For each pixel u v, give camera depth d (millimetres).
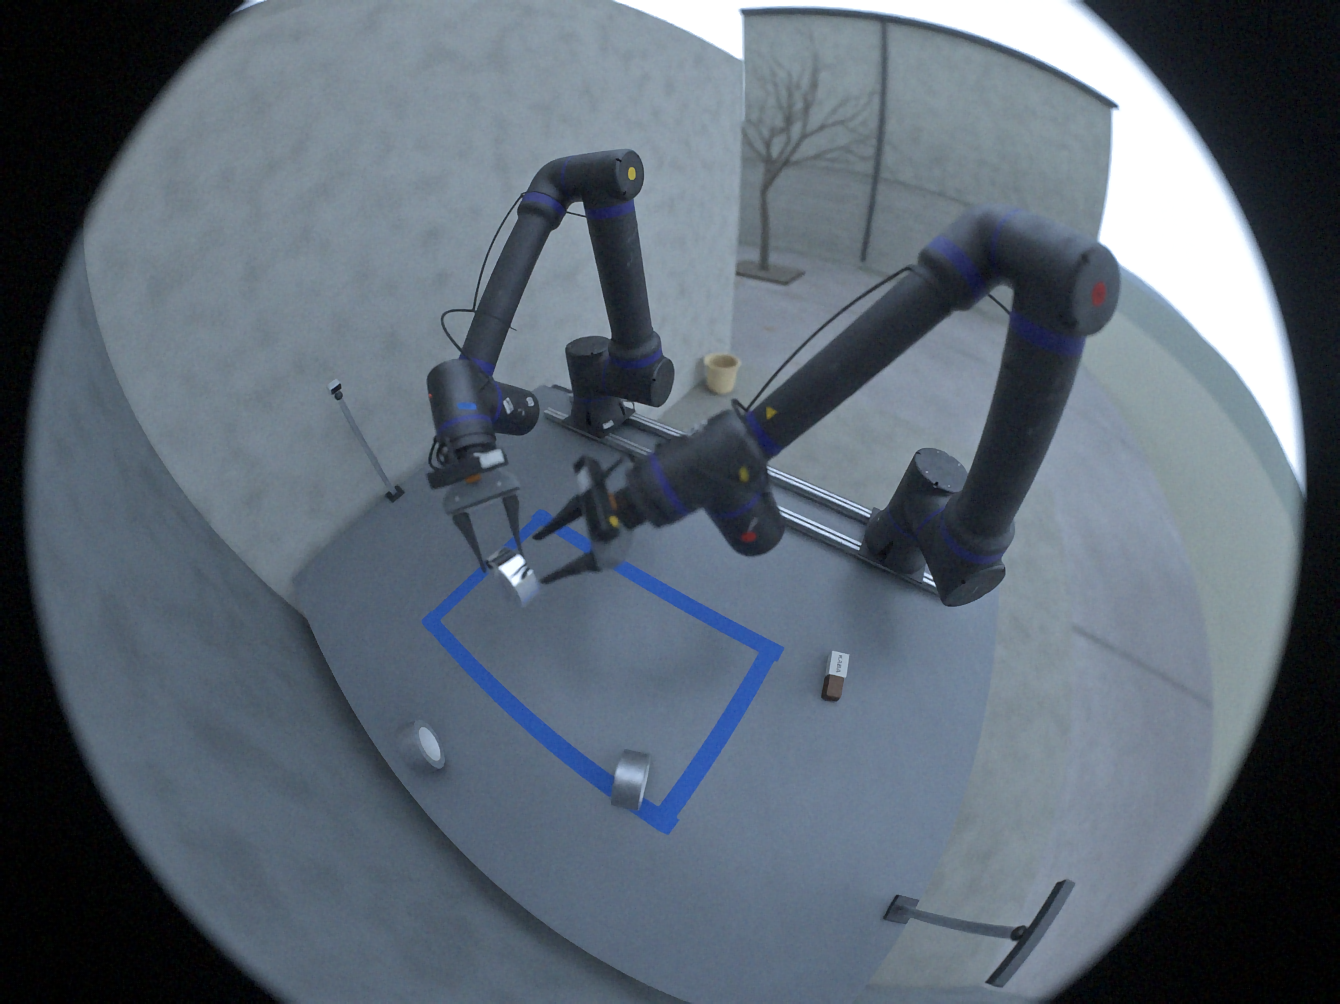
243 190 358
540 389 1597
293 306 682
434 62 554
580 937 365
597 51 942
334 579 906
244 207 392
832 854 470
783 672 759
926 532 707
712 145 1903
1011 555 1842
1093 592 1529
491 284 702
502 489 573
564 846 506
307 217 583
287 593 922
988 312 5933
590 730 681
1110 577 1569
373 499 1180
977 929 153
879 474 2386
